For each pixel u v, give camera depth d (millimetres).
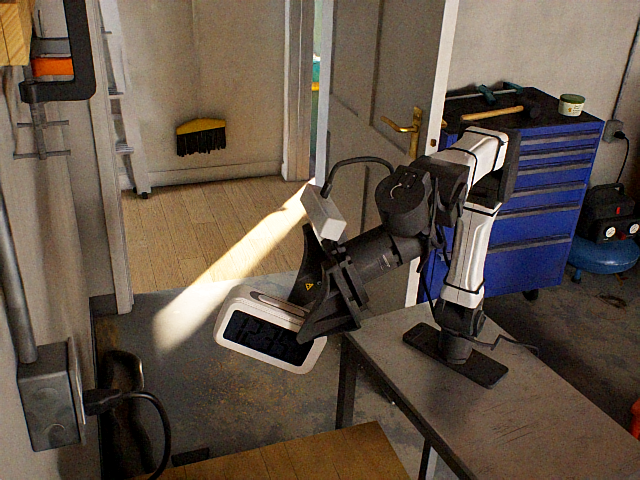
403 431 2237
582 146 2505
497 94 2719
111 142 2398
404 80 1940
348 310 783
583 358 2621
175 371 2450
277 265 3129
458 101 2616
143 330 2656
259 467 976
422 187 727
